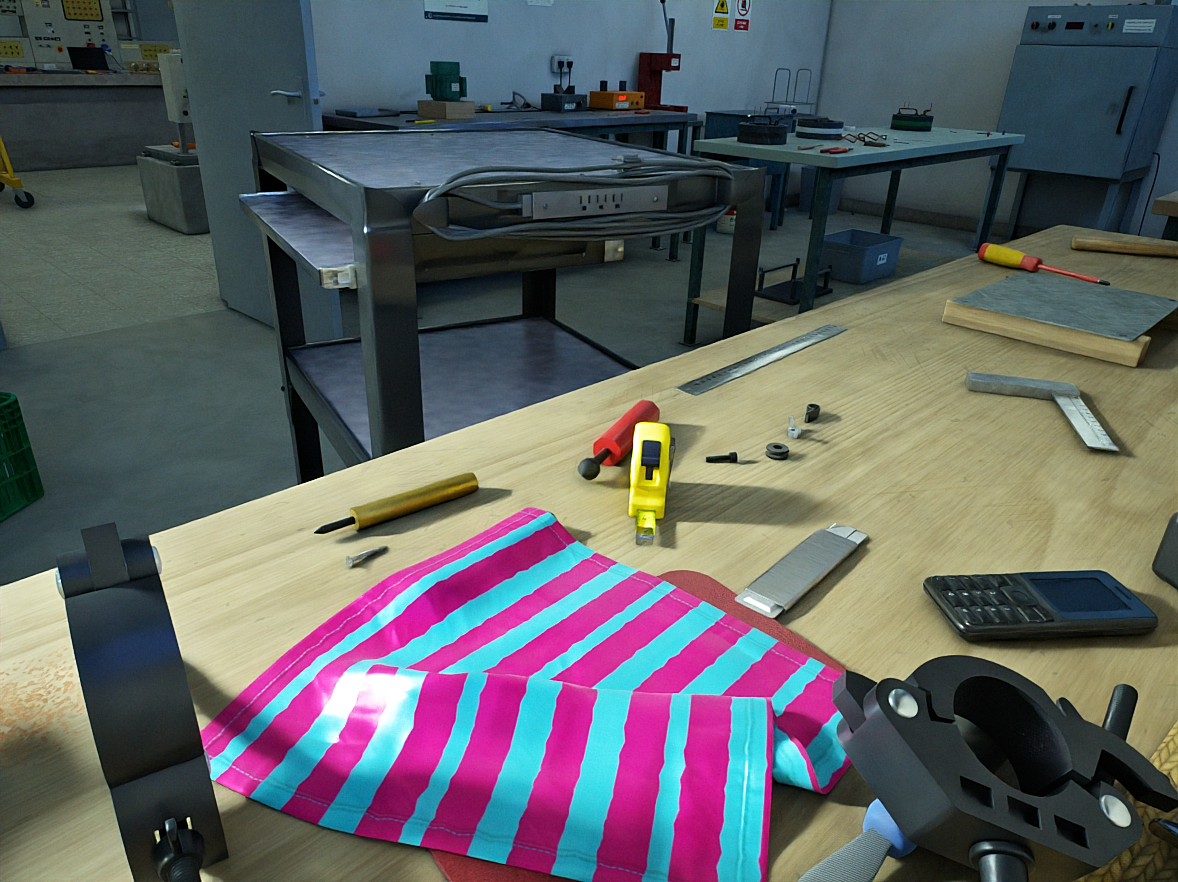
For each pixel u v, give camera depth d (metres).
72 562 0.311
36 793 0.357
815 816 0.358
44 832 0.339
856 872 0.321
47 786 0.360
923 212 6.695
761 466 0.662
